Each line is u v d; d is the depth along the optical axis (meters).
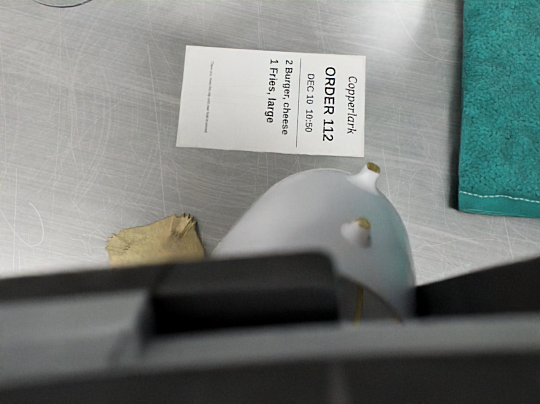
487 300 0.095
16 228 0.274
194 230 0.271
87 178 0.282
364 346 0.053
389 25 0.310
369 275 0.130
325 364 0.051
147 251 0.256
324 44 0.307
